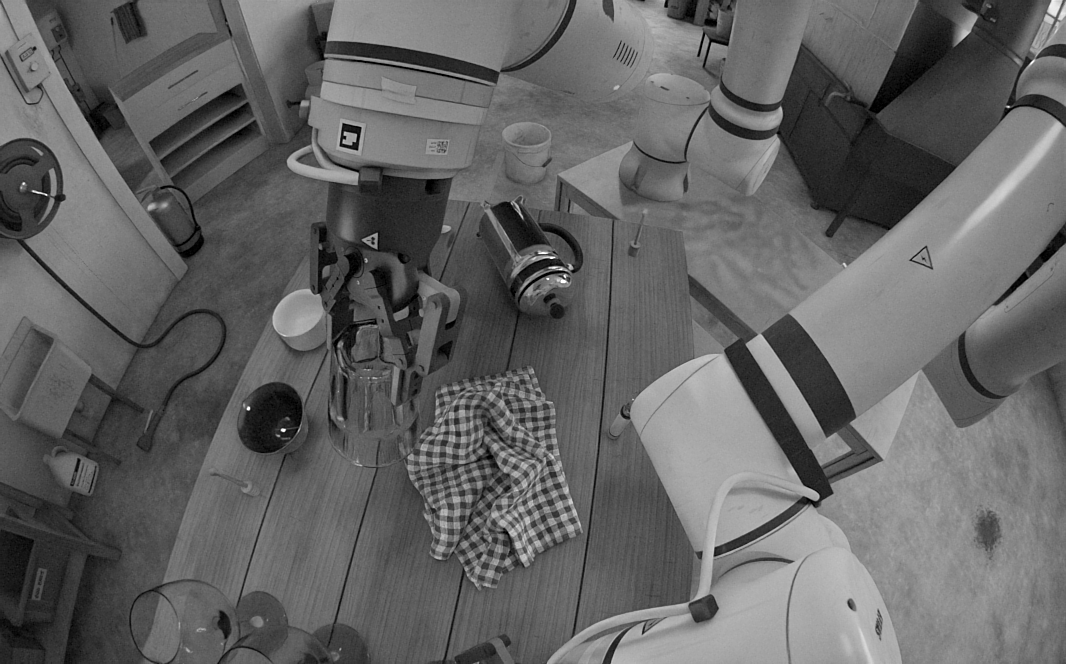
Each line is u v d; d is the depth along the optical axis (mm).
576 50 230
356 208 211
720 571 234
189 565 438
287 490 517
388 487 528
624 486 528
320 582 449
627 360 637
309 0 2293
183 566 435
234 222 2119
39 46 703
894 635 116
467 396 521
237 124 2275
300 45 2394
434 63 167
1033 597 720
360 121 179
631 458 550
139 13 2467
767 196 2227
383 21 152
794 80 2326
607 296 707
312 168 200
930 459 1268
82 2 2170
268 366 630
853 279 228
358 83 168
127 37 2605
